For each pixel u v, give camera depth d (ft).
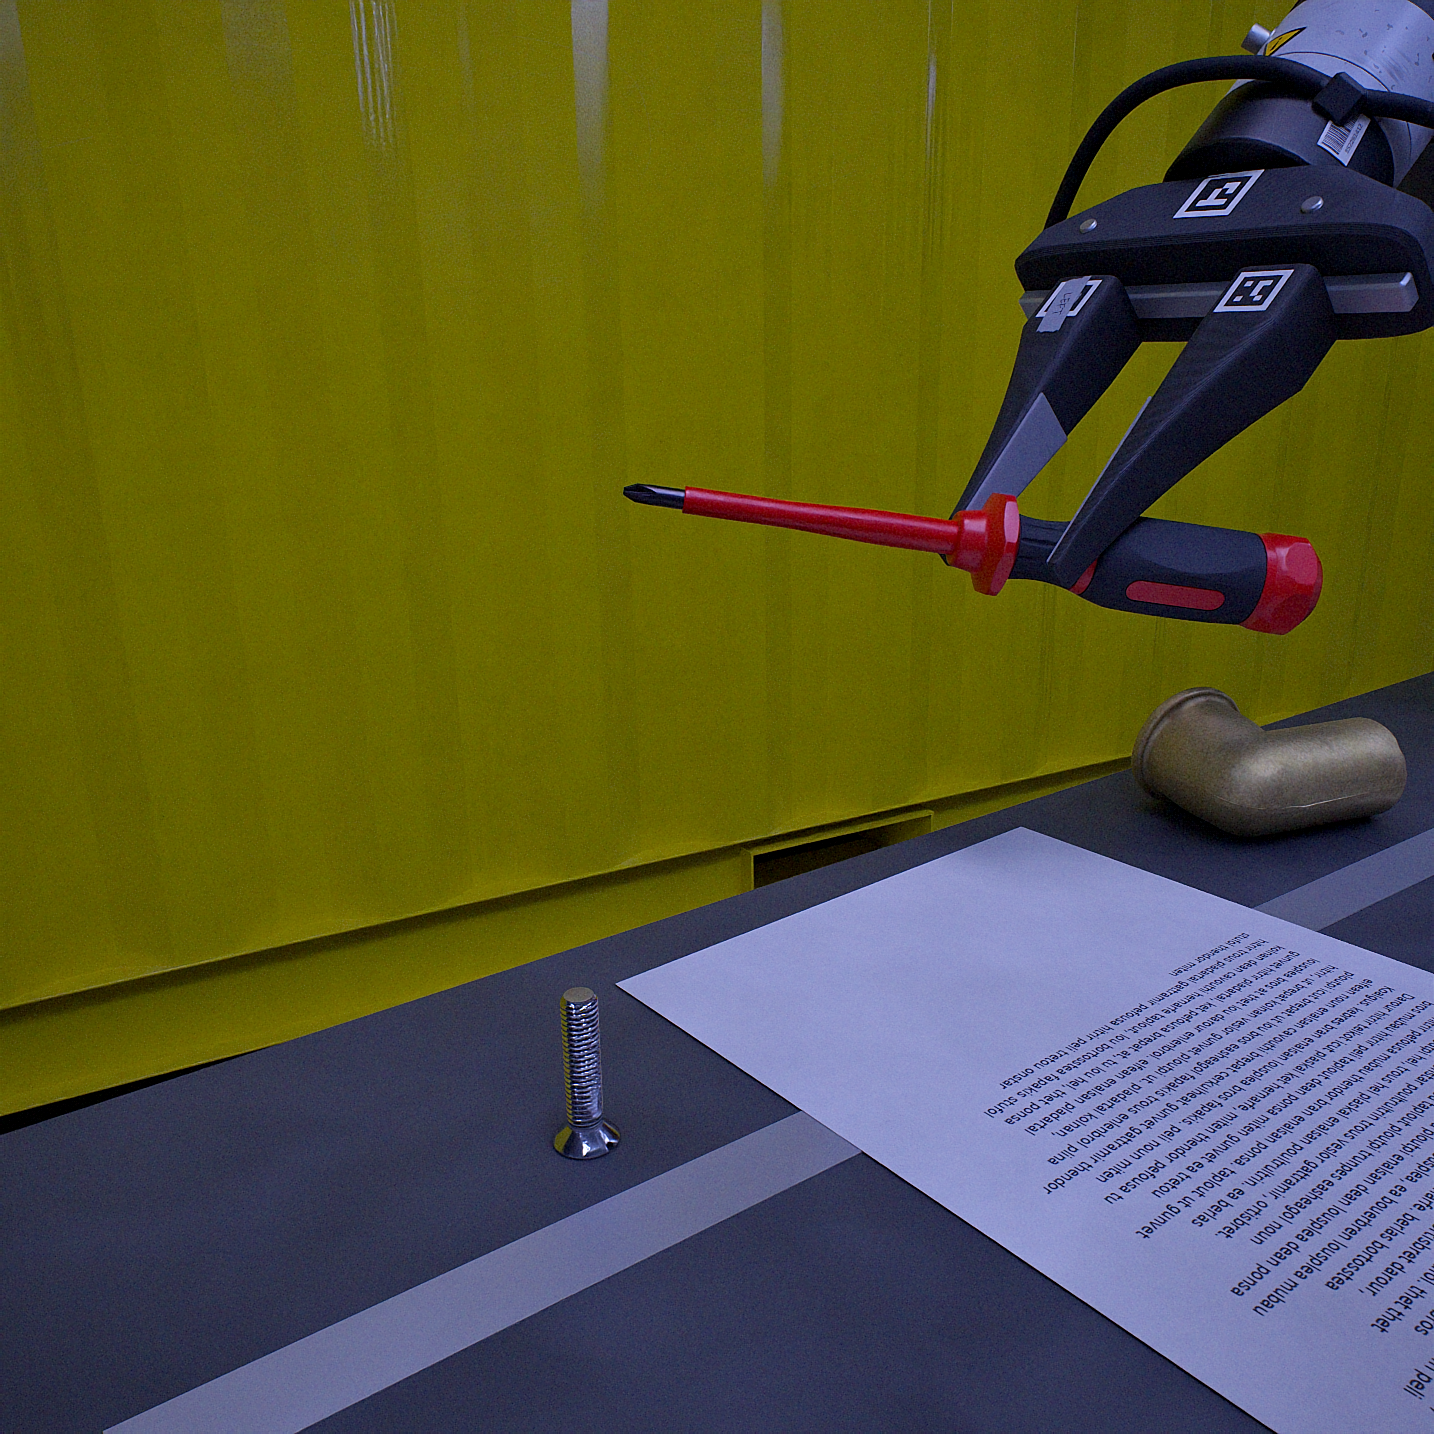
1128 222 1.375
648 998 1.096
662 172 5.842
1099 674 7.852
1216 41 7.041
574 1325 0.746
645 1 5.613
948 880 1.312
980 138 6.565
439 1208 0.847
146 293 4.933
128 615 5.175
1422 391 8.580
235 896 5.690
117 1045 5.733
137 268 4.890
